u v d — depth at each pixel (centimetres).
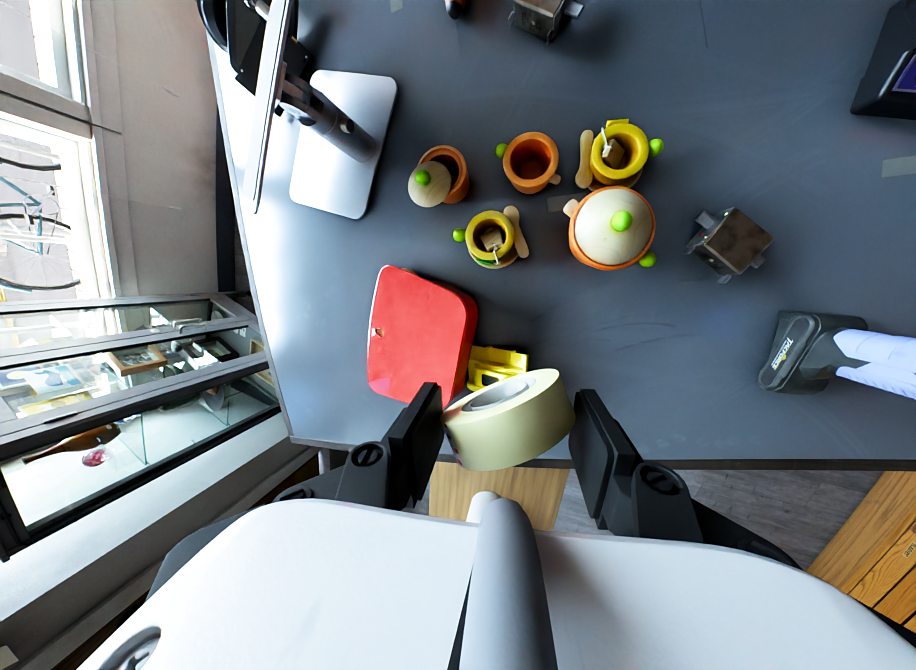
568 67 23.6
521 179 23.5
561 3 20.3
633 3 20.9
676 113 22.0
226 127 36.1
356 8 27.5
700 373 26.1
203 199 130.4
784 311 22.3
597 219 19.0
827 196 20.1
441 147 24.4
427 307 28.9
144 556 76.7
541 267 28.5
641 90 22.4
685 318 25.5
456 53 25.9
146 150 103.1
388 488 6.2
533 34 23.7
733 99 20.6
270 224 37.3
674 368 26.8
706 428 27.0
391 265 30.4
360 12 27.5
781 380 21.9
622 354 28.0
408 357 31.1
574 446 9.7
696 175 22.7
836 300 21.4
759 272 22.8
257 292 40.8
